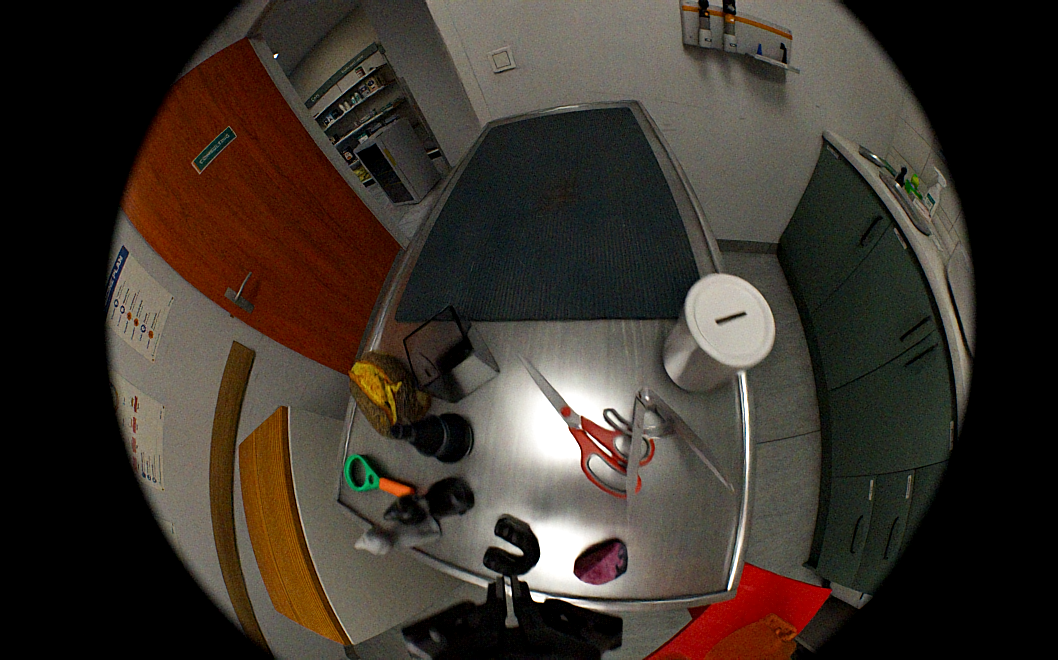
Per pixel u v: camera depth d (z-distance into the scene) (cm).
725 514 17.5
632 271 34.0
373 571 41.0
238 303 55.2
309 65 144.9
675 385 26.2
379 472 28.6
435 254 46.3
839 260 57.6
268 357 78.1
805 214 76.3
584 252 37.5
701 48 42.3
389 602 35.2
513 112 79.3
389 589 39.6
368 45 154.8
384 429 27.0
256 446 46.1
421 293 42.1
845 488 34.7
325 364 101.0
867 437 32.8
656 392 26.4
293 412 53.0
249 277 57.6
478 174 58.6
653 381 27.1
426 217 54.4
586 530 20.9
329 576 27.4
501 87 69.8
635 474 18.3
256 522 30.8
